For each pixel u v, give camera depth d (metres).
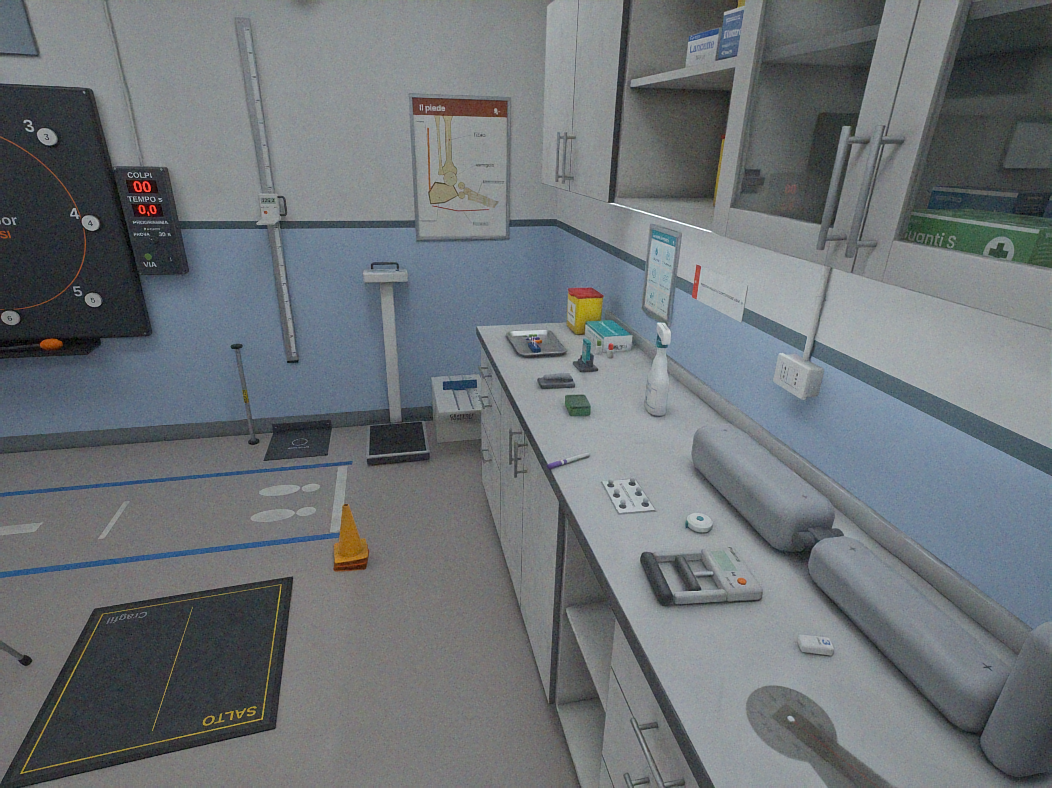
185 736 1.800
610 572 1.159
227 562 2.527
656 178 1.736
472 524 2.799
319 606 2.300
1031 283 0.622
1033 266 0.626
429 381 3.718
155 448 3.420
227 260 3.203
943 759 0.826
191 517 2.817
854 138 0.804
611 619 1.601
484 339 2.481
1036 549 0.970
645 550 1.223
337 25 2.903
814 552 1.115
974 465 1.060
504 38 3.075
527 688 1.975
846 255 0.807
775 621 1.050
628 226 2.468
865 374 1.284
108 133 2.879
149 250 3.045
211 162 3.013
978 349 1.038
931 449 1.141
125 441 3.453
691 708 0.887
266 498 2.971
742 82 1.078
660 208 1.478
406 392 3.713
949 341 1.090
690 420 1.796
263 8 2.818
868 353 1.273
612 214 2.631
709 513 1.349
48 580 2.417
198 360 3.373
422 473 3.214
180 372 3.377
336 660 2.067
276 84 2.943
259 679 1.986
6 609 2.272
